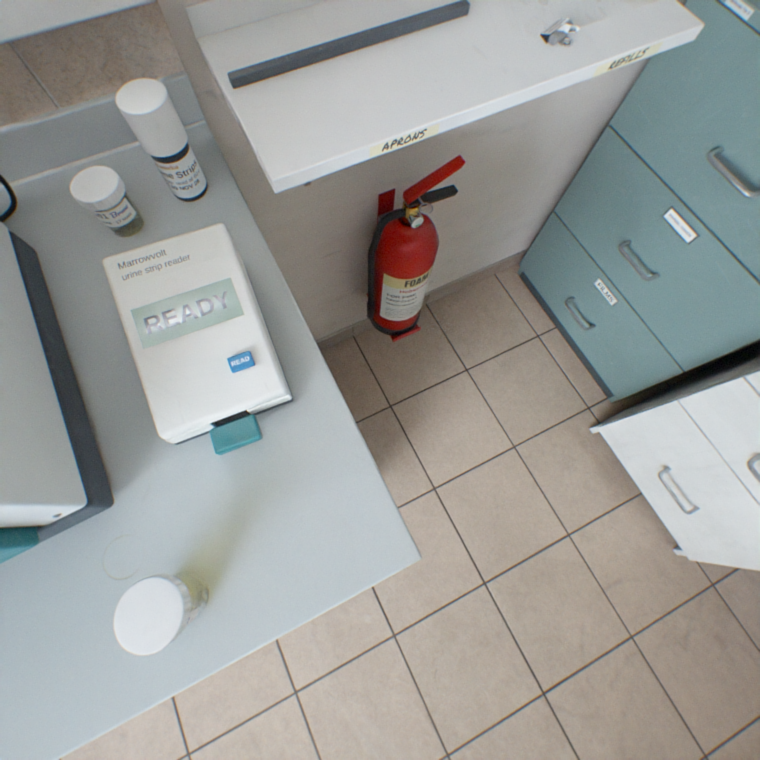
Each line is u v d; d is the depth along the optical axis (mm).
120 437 387
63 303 437
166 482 373
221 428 365
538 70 444
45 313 401
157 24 427
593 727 1039
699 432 903
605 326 1188
